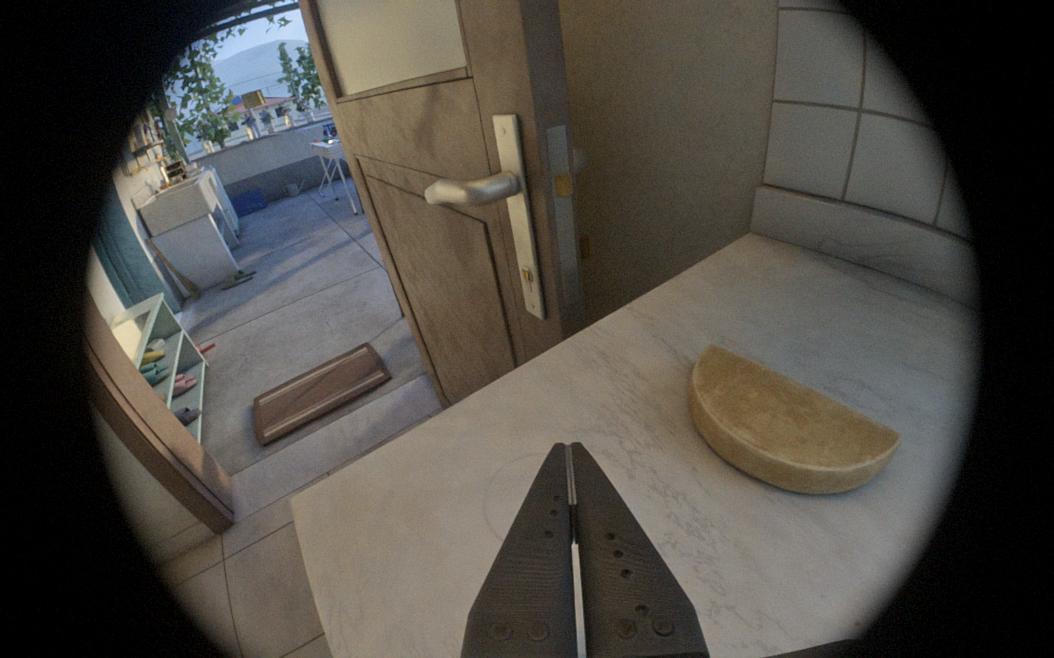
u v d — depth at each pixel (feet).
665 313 1.243
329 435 5.043
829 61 1.123
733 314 1.189
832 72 1.134
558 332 1.540
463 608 0.631
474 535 0.740
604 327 1.227
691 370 1.021
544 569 0.306
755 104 1.429
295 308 8.261
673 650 0.231
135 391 3.306
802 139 1.330
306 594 3.358
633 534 0.335
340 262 10.046
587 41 1.924
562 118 1.128
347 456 4.714
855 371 0.924
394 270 3.698
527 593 0.284
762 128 1.453
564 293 1.435
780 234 1.527
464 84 1.292
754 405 0.782
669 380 1.003
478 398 1.046
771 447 0.699
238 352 7.117
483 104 1.254
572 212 1.298
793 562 0.606
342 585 0.681
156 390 4.905
